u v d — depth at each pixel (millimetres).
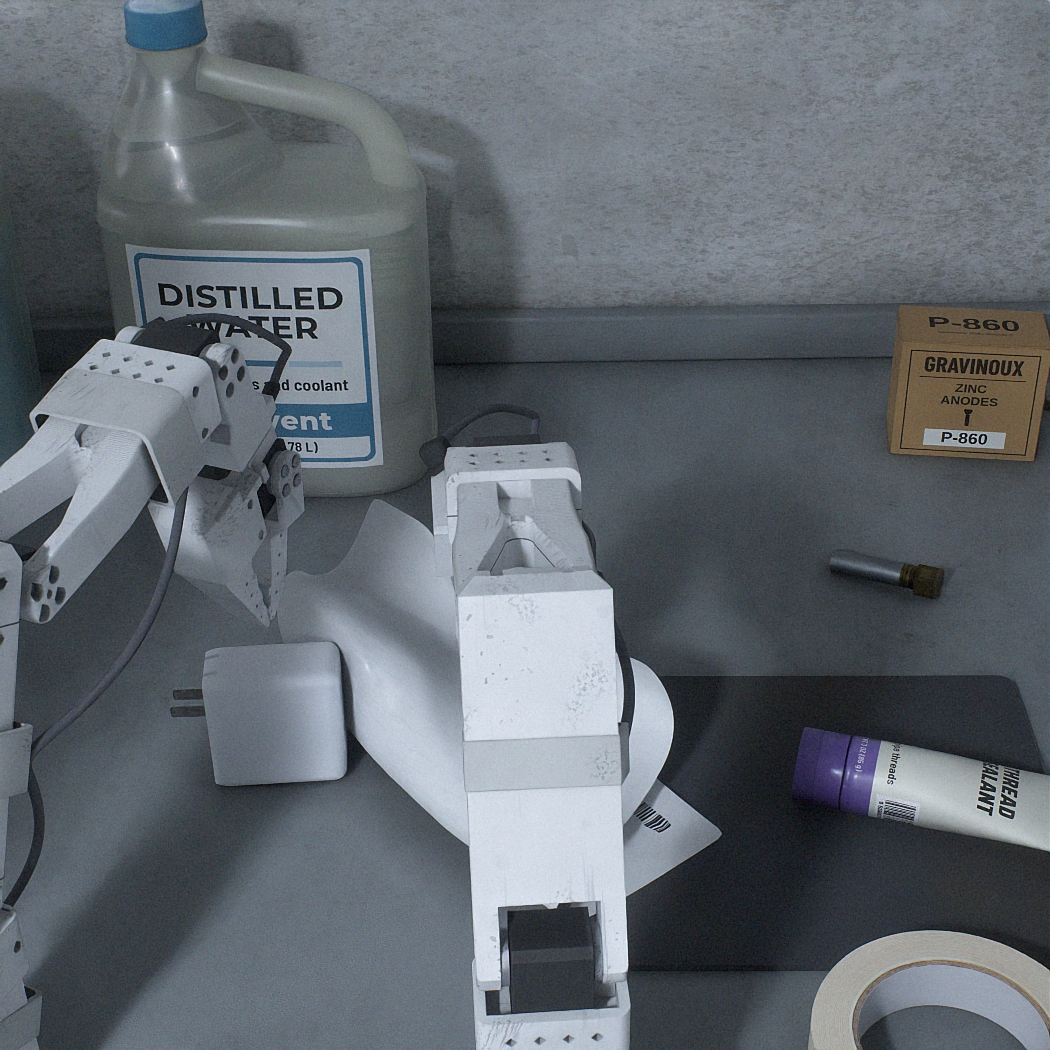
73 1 1133
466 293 1246
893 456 1143
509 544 706
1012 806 826
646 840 847
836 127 1182
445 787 831
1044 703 935
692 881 826
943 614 1002
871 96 1171
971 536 1066
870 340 1243
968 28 1146
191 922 814
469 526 697
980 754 897
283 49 1151
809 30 1146
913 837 848
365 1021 765
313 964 792
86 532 659
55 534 654
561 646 607
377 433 1085
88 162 1192
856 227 1221
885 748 846
